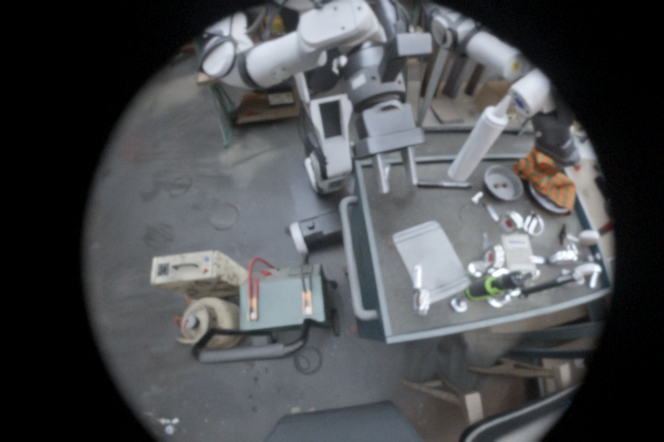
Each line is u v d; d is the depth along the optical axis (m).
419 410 1.187
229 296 1.369
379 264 0.498
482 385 1.230
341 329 1.323
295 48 0.337
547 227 0.540
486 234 0.517
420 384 1.042
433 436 1.141
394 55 0.234
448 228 0.530
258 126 1.827
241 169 1.677
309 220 1.311
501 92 1.784
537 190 0.562
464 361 1.274
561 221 0.548
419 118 1.656
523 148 1.835
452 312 0.467
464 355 1.286
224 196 1.598
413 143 0.350
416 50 0.226
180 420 1.124
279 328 0.936
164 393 1.167
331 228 1.320
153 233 1.494
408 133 0.345
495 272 0.483
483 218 0.542
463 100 1.863
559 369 0.718
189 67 2.167
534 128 0.421
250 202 1.585
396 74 0.293
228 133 1.748
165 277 0.953
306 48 0.315
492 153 1.794
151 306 1.329
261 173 1.667
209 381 1.206
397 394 1.214
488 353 1.289
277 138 1.783
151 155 1.728
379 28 0.301
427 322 0.460
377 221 0.532
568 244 0.526
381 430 0.817
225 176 1.655
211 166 1.685
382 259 0.502
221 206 1.571
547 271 0.501
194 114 1.884
